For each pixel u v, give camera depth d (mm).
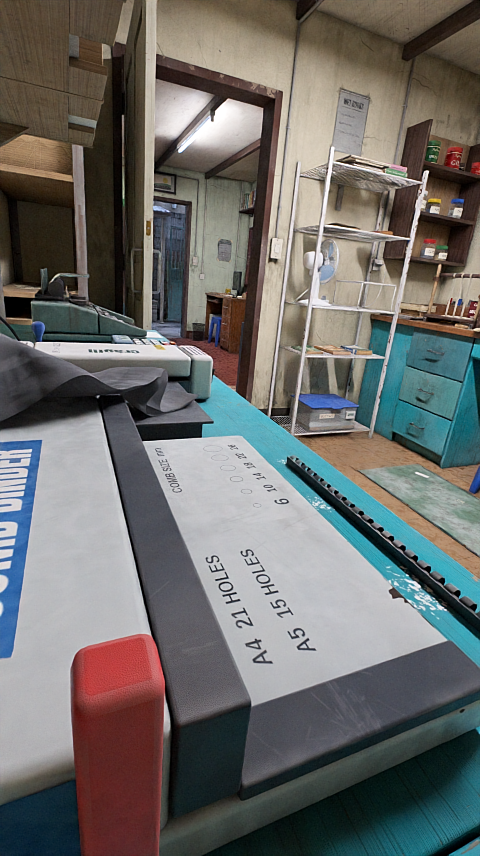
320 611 247
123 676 89
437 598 310
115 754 89
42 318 1091
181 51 2093
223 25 2121
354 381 3242
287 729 170
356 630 235
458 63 2628
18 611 159
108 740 87
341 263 2843
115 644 97
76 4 377
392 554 355
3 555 188
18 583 172
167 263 8746
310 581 271
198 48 2115
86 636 151
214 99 3445
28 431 326
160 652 148
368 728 173
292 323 2863
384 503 2091
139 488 257
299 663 211
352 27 2350
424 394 2661
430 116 2712
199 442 479
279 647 220
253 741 164
